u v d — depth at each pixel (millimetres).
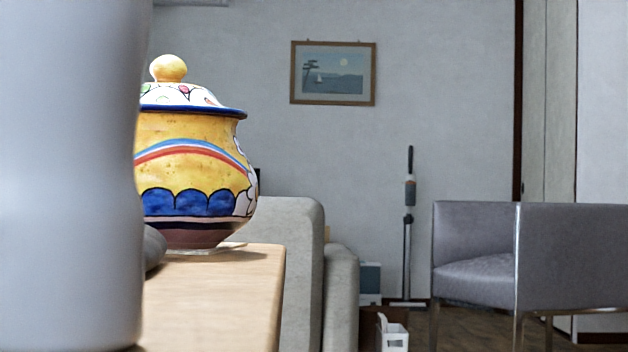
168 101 857
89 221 318
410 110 7441
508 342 5684
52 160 316
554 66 6396
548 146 6513
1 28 309
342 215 7412
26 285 309
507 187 7445
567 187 6028
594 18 5691
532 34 7141
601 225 4542
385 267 7411
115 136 331
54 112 315
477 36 7465
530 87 7178
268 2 7433
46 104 314
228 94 7411
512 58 7467
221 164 854
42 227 311
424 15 7458
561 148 6188
